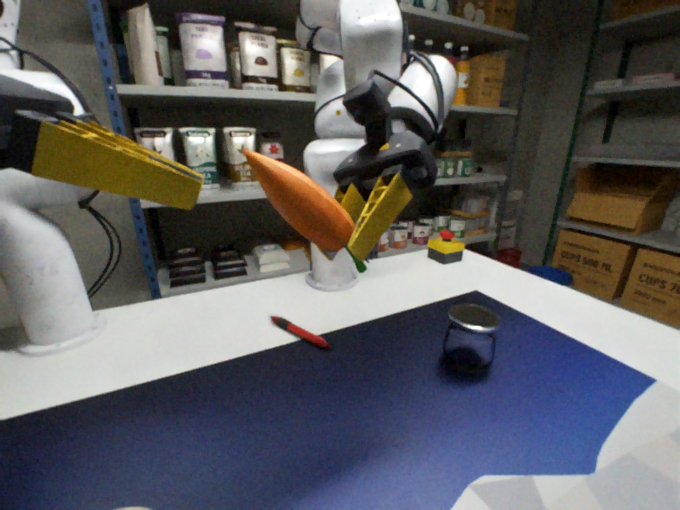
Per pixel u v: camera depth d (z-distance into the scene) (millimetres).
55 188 425
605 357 448
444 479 286
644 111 1914
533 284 695
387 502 268
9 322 1375
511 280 717
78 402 371
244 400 379
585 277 2028
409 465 300
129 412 359
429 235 1962
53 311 458
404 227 1739
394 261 838
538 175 2623
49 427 336
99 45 901
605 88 1742
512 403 371
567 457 303
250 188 1303
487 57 1669
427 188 2202
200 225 1618
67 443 318
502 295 646
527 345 480
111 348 479
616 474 284
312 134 1724
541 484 278
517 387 396
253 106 1376
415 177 285
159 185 191
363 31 337
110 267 1494
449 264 815
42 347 462
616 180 2075
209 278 1362
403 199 283
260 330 529
